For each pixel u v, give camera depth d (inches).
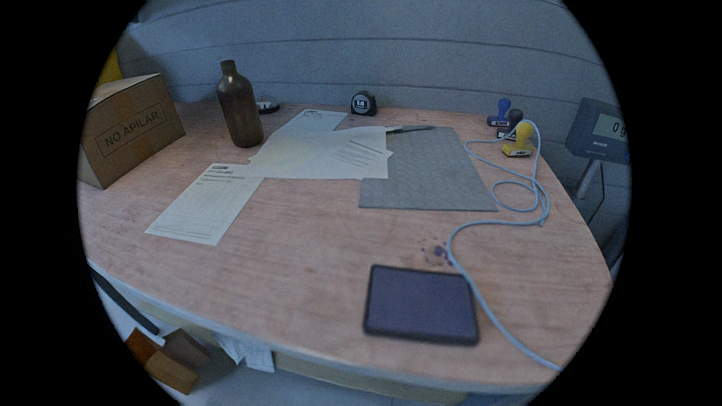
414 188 16.72
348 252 12.85
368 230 14.03
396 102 29.73
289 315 10.23
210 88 34.07
